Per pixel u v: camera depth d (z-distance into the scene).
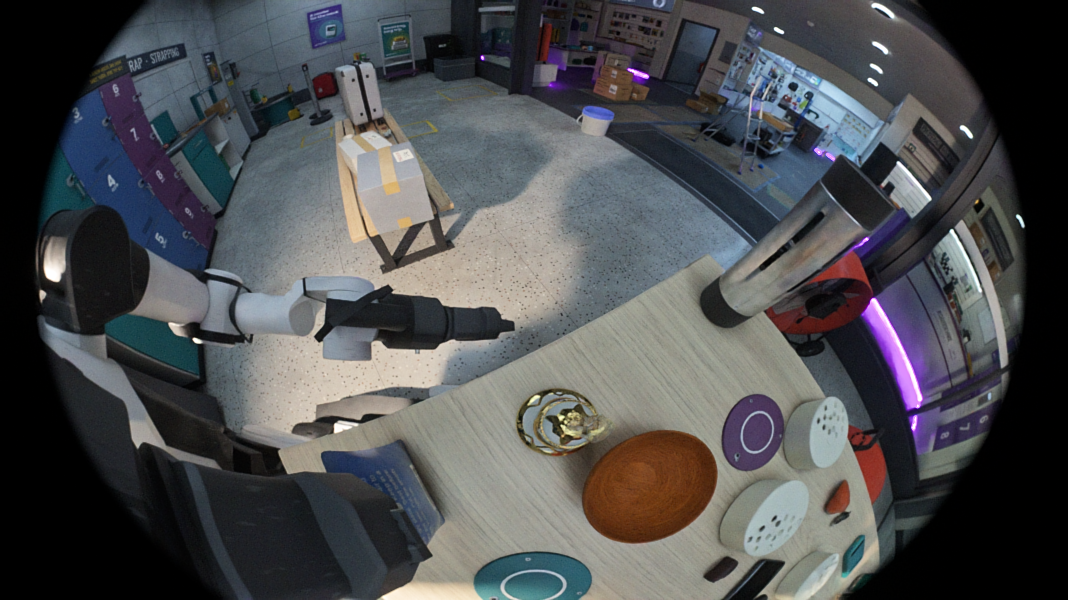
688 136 2.925
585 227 1.687
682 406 0.239
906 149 1.101
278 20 1.609
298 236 1.470
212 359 0.879
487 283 1.391
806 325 1.169
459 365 1.129
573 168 2.082
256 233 1.455
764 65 3.917
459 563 0.123
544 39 2.782
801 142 4.192
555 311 1.329
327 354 0.268
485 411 0.228
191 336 0.192
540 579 0.113
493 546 0.141
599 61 3.462
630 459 0.197
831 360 1.191
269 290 1.214
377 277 1.352
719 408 0.235
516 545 0.143
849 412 0.919
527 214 1.712
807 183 2.934
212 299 0.237
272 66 2.314
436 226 1.307
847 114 3.832
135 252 0.087
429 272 1.400
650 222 1.780
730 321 0.279
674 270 1.546
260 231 1.469
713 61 3.864
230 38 1.246
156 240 0.632
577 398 0.234
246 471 0.147
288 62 2.460
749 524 0.112
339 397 0.958
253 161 2.079
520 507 0.172
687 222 1.830
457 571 0.115
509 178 1.929
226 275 0.265
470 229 1.600
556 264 1.498
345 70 1.068
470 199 1.760
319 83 2.988
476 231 1.594
